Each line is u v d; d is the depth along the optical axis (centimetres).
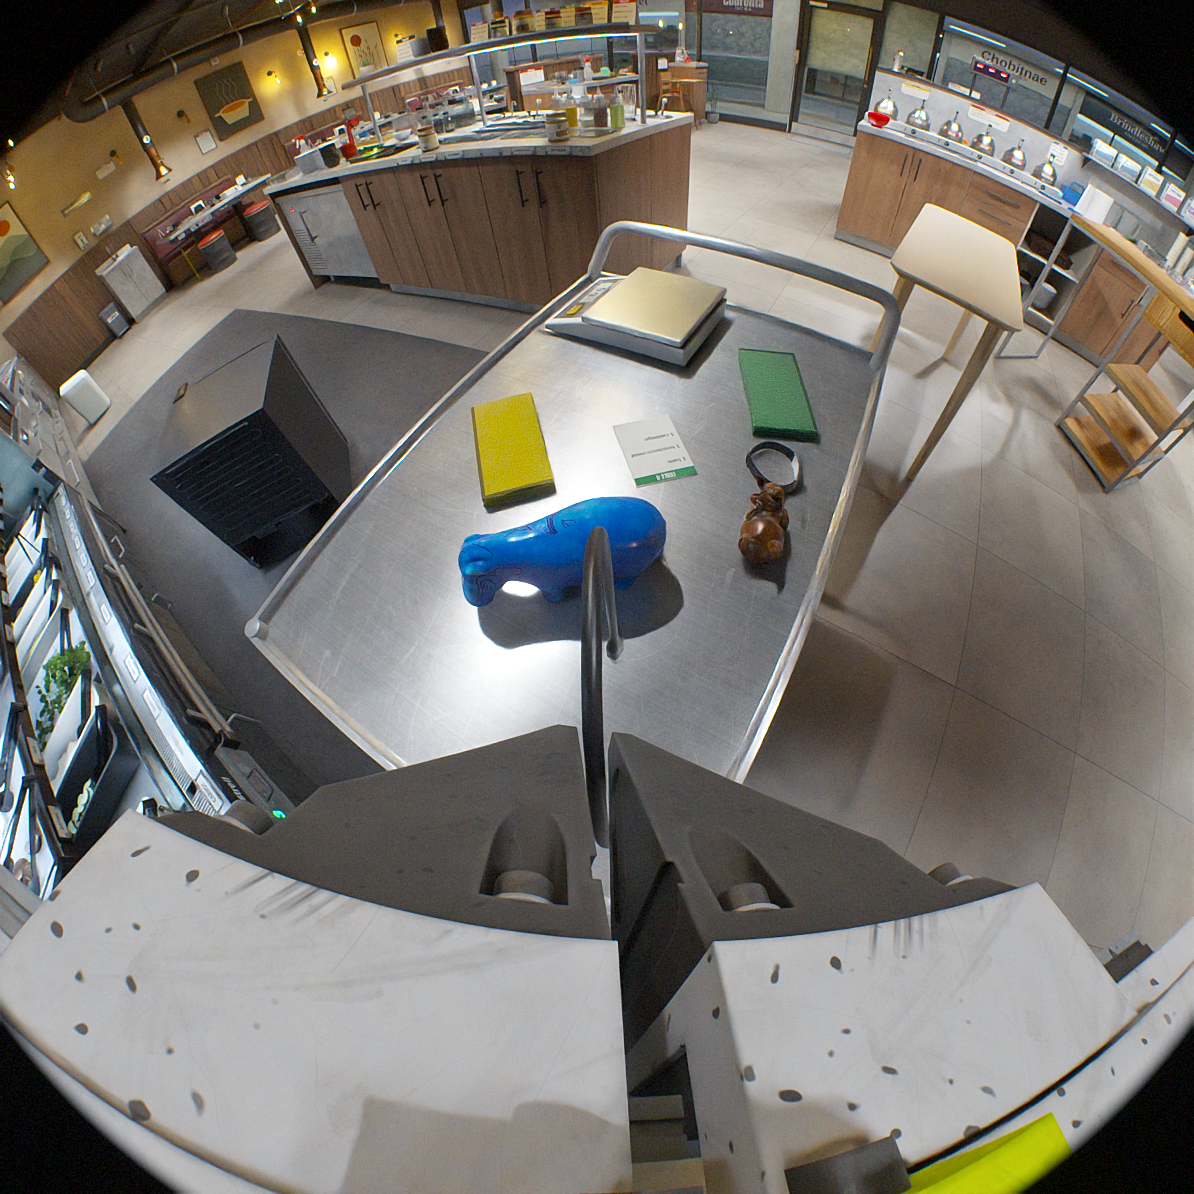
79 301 281.5
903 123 169.0
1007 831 95.3
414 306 232.5
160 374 258.0
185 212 338.5
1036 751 104.1
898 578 135.2
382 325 226.4
